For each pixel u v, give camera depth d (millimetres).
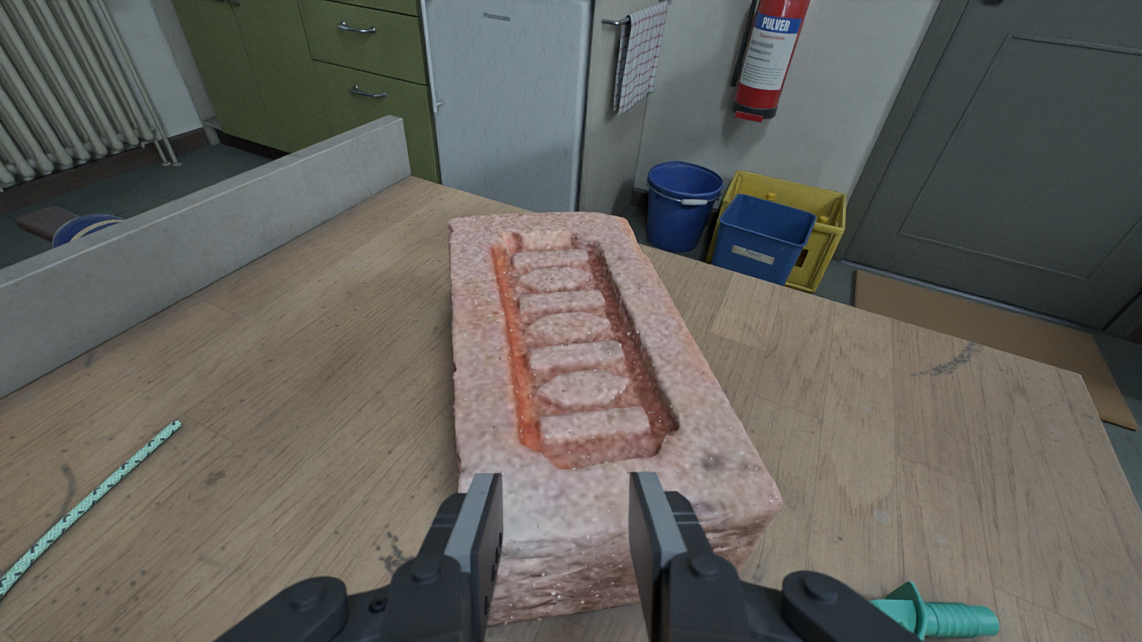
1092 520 271
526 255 307
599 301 277
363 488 258
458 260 289
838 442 300
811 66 1666
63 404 285
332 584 87
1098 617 233
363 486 259
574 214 339
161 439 269
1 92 1659
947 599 235
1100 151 1481
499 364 228
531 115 1569
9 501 241
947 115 1587
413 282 393
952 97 1556
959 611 215
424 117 1754
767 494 186
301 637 75
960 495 278
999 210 1671
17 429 271
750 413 313
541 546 171
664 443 202
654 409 228
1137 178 1479
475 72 1568
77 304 303
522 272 302
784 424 308
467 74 1584
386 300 374
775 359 352
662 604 97
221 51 2000
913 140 1663
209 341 330
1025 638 224
